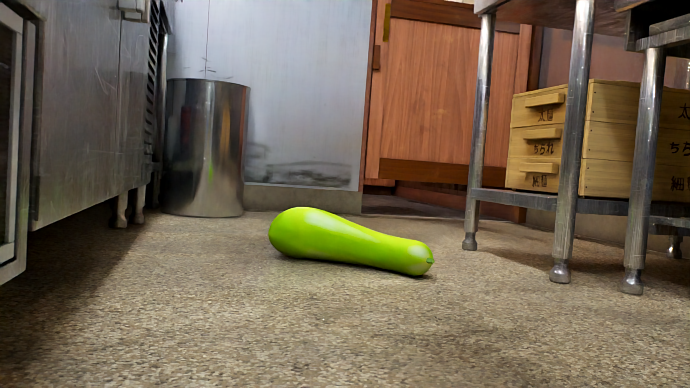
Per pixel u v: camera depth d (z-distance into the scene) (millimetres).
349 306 843
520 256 1523
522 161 1465
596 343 742
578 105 1139
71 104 608
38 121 500
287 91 2381
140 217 1617
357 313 806
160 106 2102
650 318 907
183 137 1899
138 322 690
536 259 1487
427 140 2549
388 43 2478
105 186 842
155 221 1715
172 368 550
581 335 776
